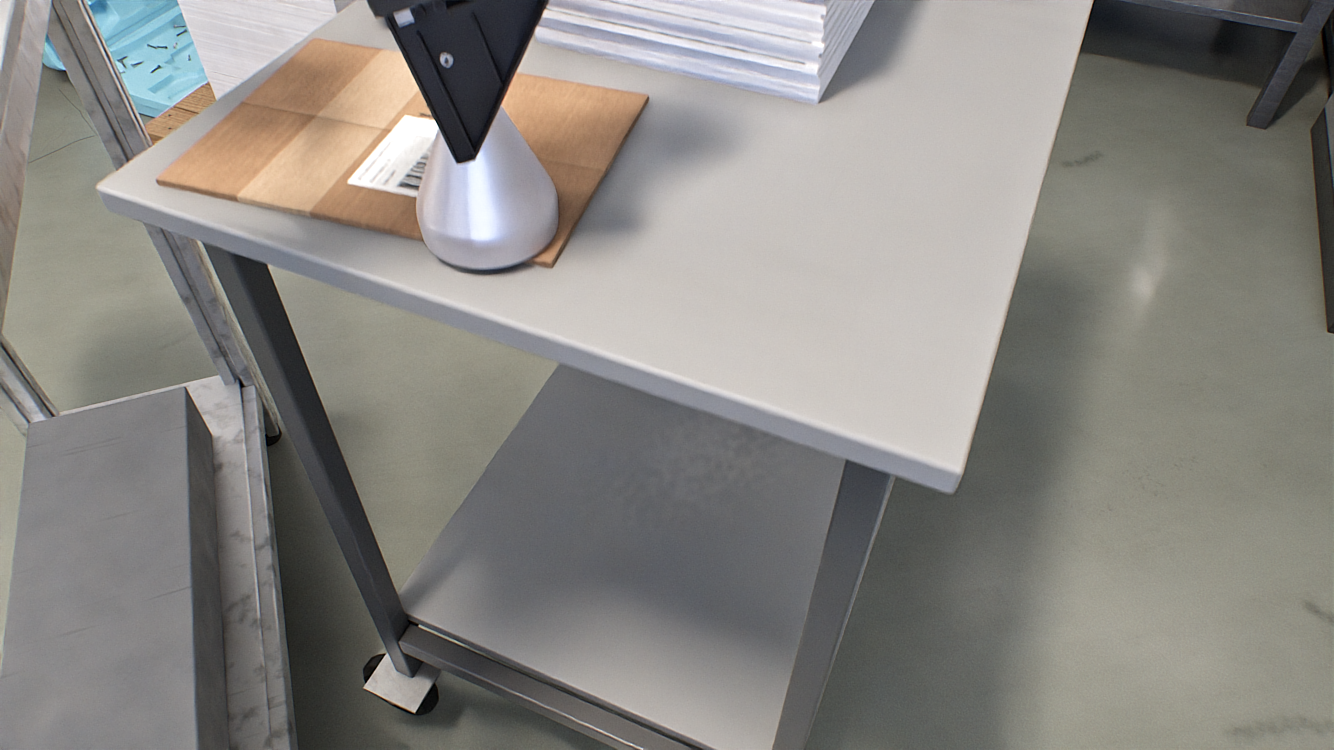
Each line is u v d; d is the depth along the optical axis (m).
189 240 1.172
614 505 1.107
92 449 1.144
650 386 0.473
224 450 1.271
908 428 0.440
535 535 1.078
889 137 0.601
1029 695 1.203
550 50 0.672
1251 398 1.546
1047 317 1.672
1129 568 1.329
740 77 0.634
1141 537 1.364
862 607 1.285
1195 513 1.393
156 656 0.965
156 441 1.153
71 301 1.682
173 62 2.186
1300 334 1.648
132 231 1.815
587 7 0.641
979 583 1.312
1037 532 1.369
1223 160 1.999
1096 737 1.168
